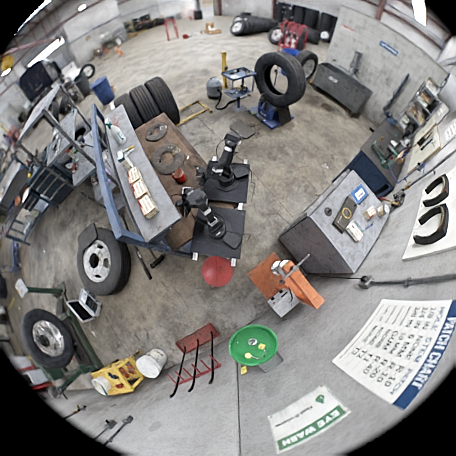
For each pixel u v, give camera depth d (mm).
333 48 2573
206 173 1159
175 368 1284
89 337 1372
